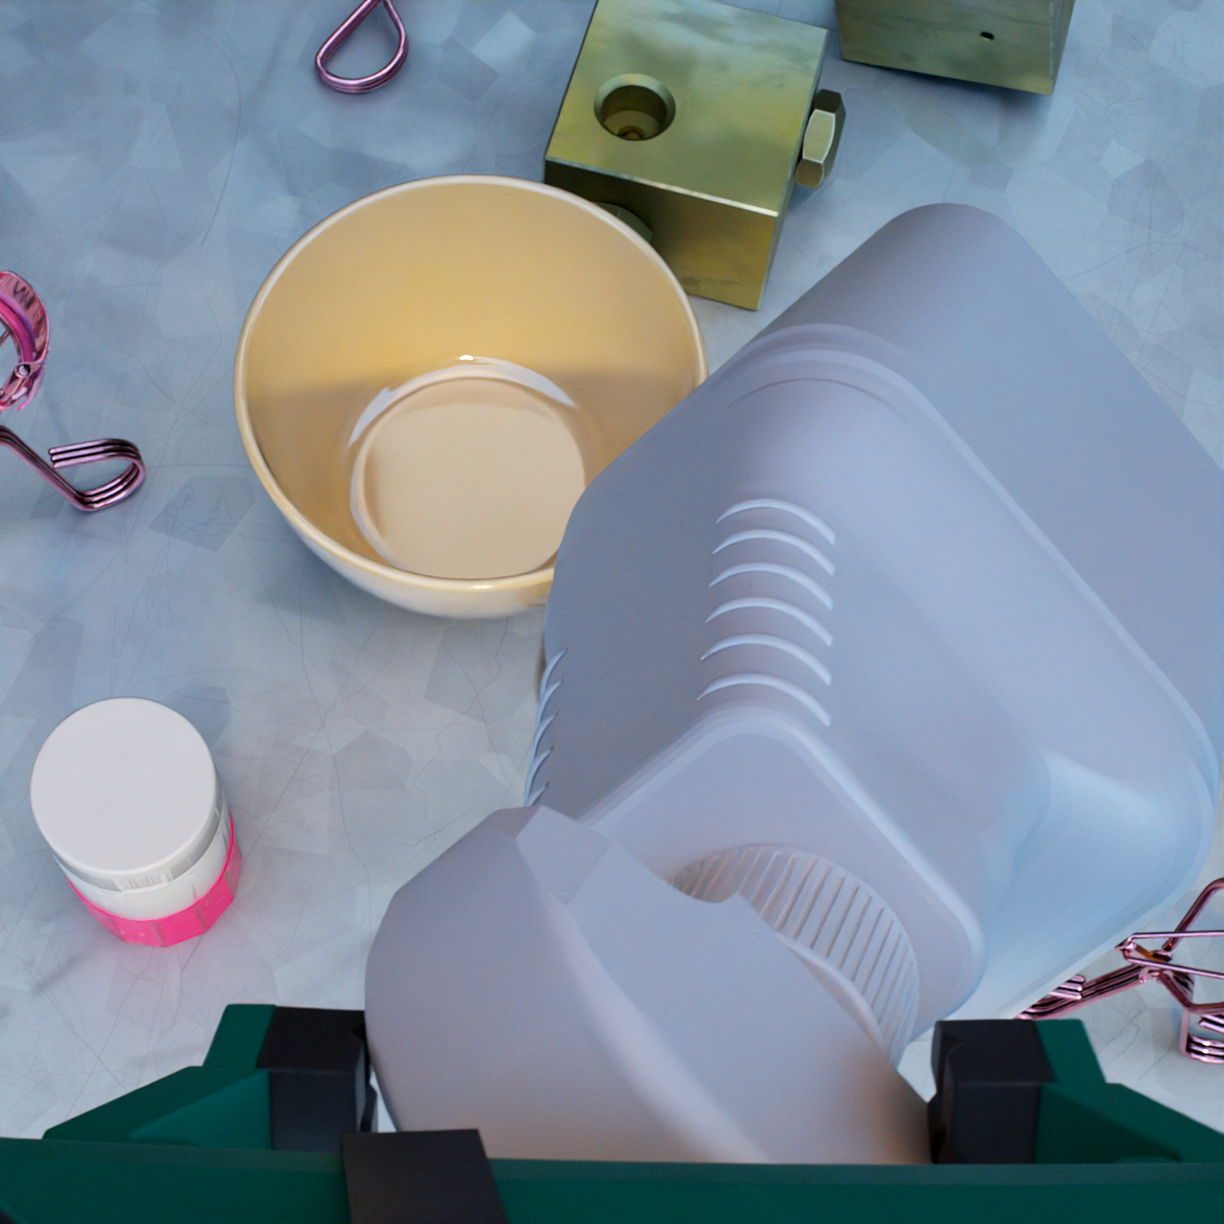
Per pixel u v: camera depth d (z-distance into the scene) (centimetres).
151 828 53.0
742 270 64.7
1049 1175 18.3
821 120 64.7
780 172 62.4
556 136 62.5
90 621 62.0
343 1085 22.0
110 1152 18.5
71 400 64.5
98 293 65.9
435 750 61.0
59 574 62.5
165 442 64.1
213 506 63.4
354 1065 22.1
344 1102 22.0
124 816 53.1
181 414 64.5
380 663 61.9
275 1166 18.3
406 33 69.8
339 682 61.6
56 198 67.0
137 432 64.2
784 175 62.3
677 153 62.5
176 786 53.5
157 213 67.0
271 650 61.9
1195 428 65.7
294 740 61.0
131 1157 18.4
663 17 64.2
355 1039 22.6
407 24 69.9
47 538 62.9
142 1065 57.4
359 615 62.4
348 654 62.0
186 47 69.3
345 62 69.3
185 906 56.1
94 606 62.2
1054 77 68.0
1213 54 71.0
